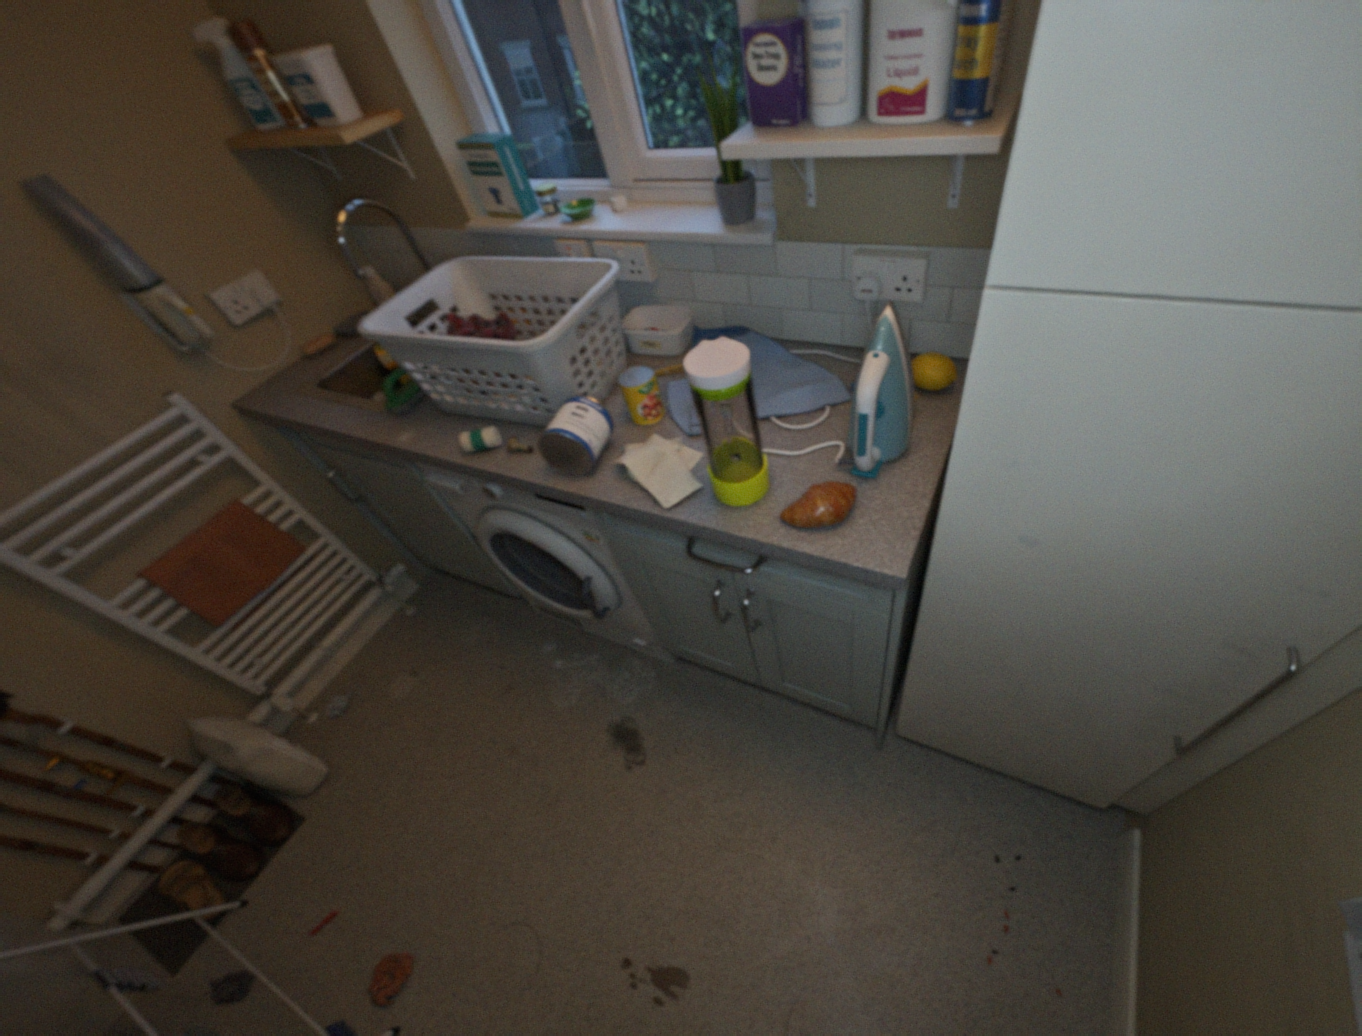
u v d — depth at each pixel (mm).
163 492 1413
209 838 1654
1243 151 402
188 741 1662
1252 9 353
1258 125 389
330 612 1867
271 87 1279
